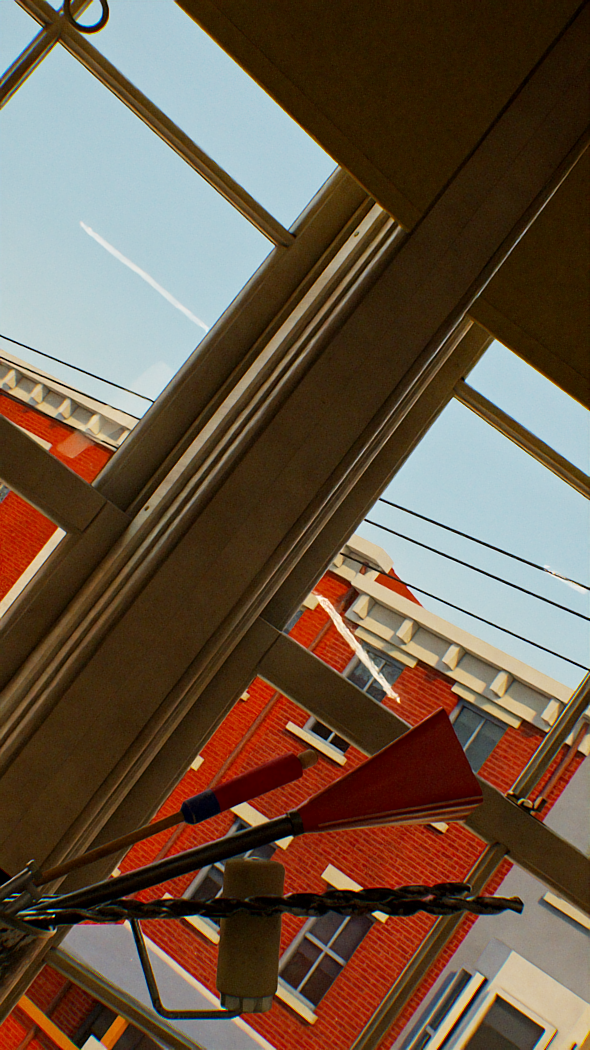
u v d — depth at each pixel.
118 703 1.574
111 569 1.604
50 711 1.547
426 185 1.649
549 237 1.693
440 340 1.678
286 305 1.741
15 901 0.854
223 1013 0.941
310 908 0.928
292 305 1.742
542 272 1.687
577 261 1.696
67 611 1.609
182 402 1.709
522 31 1.682
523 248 1.687
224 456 1.613
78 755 1.561
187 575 1.596
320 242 1.763
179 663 1.590
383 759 0.921
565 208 1.701
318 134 1.582
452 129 1.656
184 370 1.715
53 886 1.583
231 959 0.936
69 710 1.554
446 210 1.687
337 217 1.769
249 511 1.620
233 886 0.944
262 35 1.548
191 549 1.595
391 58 1.615
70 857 1.589
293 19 1.561
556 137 1.731
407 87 1.627
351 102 1.600
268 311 1.743
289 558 1.643
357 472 1.689
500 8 1.667
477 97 1.665
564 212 1.700
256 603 1.632
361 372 1.660
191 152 1.685
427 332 1.678
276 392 1.623
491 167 1.706
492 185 1.709
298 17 1.564
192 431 1.705
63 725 1.553
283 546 1.623
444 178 1.658
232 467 1.609
